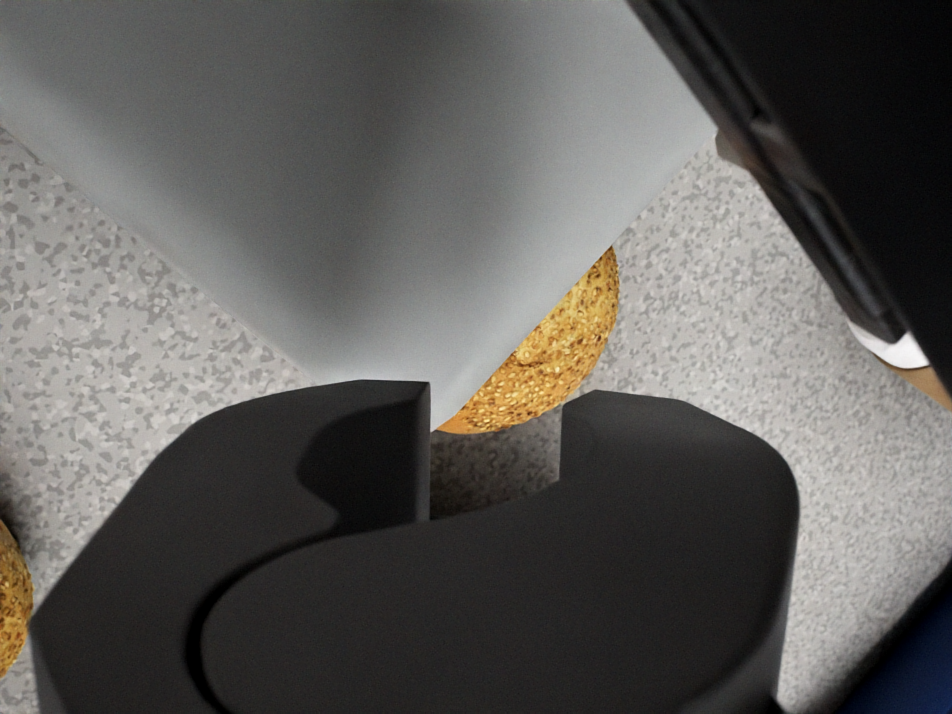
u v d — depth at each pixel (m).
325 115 0.224
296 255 0.233
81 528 0.344
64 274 0.311
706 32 0.108
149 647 0.104
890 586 0.546
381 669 0.103
